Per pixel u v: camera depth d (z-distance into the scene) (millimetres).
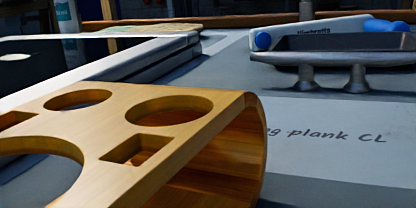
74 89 259
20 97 394
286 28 698
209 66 633
